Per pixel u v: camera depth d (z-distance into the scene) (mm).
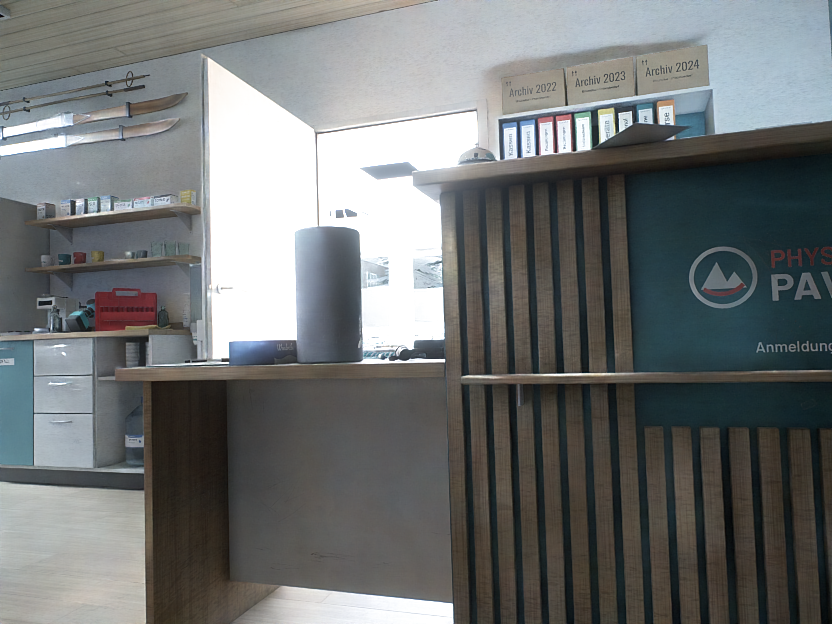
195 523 1627
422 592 1580
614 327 1096
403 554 1599
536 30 3386
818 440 1006
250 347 1376
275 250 3244
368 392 1643
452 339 1187
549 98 3055
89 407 3543
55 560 2333
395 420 1617
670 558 1073
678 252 1085
